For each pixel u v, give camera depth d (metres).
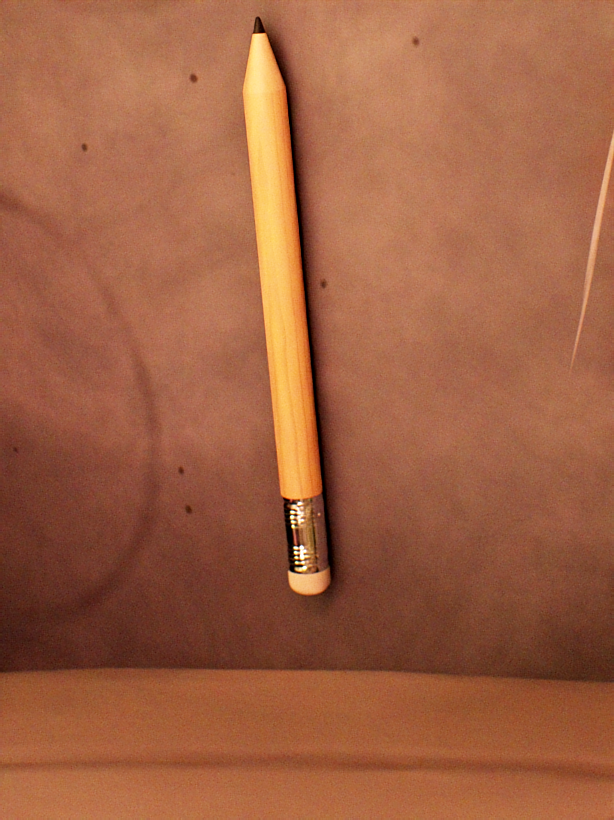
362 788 0.052
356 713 0.056
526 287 0.297
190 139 0.331
